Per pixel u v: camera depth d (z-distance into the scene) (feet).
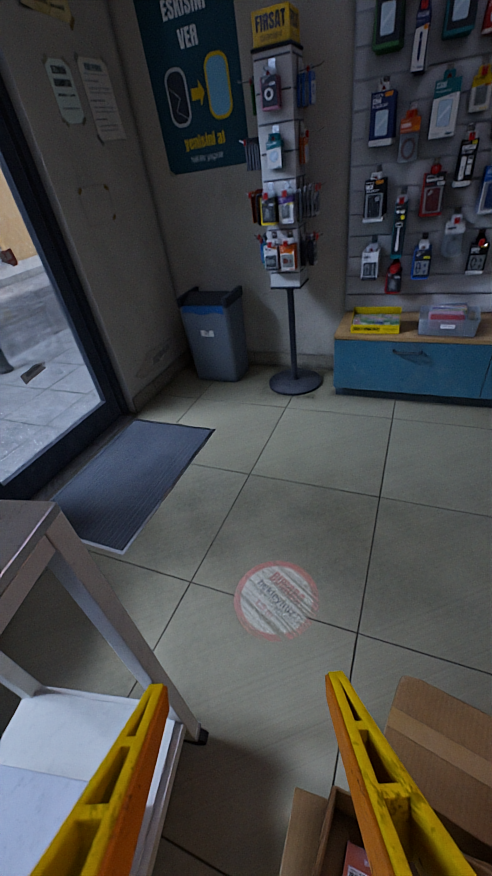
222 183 6.771
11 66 4.648
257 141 5.499
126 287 7.028
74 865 0.210
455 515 4.778
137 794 0.241
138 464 6.399
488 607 3.830
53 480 6.338
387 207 6.052
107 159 6.212
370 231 6.342
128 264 6.995
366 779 0.226
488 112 5.011
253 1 5.214
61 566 1.539
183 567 4.657
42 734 2.795
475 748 2.559
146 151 6.901
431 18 4.694
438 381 6.314
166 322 8.329
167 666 3.754
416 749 2.593
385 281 6.731
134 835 0.231
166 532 5.137
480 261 5.867
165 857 2.713
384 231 6.269
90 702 2.928
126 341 7.228
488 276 6.129
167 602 4.310
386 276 6.312
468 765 2.491
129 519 5.406
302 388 7.602
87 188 5.928
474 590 3.986
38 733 2.804
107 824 0.210
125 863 0.215
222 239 7.386
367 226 6.313
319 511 5.103
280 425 6.807
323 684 3.463
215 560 4.681
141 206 7.102
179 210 7.342
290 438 6.466
